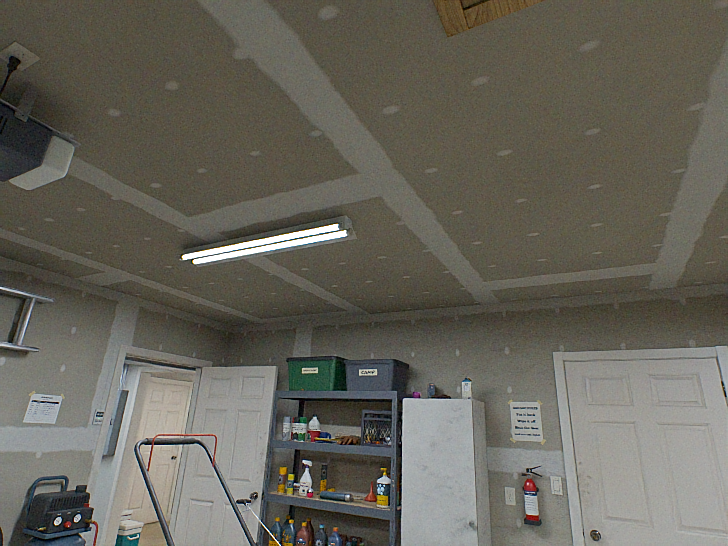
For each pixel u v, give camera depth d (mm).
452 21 1123
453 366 3603
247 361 4678
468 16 1107
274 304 3963
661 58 1222
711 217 2074
